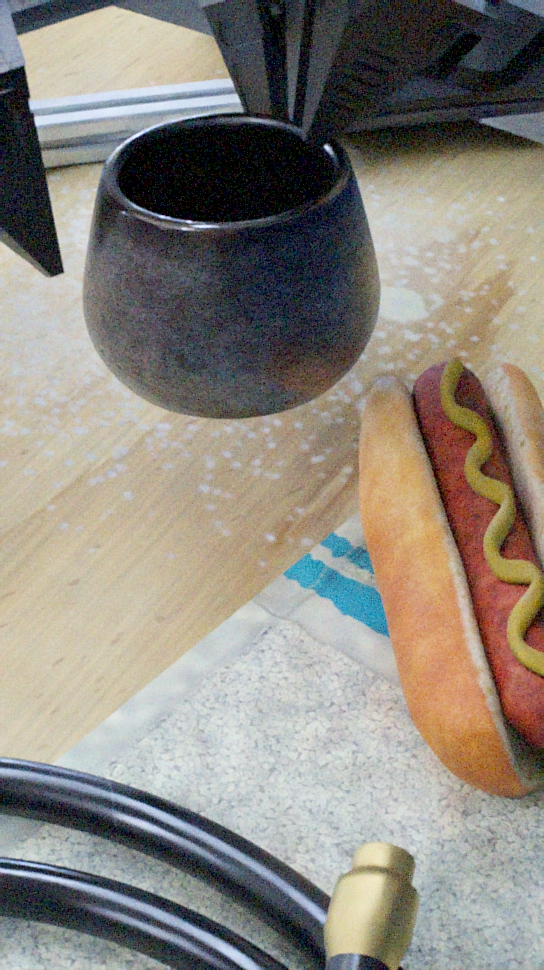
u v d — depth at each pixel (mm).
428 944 506
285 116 603
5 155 560
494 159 787
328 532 625
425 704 526
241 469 645
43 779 522
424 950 504
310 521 628
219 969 482
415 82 777
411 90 772
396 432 589
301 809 538
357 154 785
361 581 603
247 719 560
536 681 510
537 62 793
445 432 587
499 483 563
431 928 510
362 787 544
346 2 516
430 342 698
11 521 623
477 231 749
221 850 508
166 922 490
